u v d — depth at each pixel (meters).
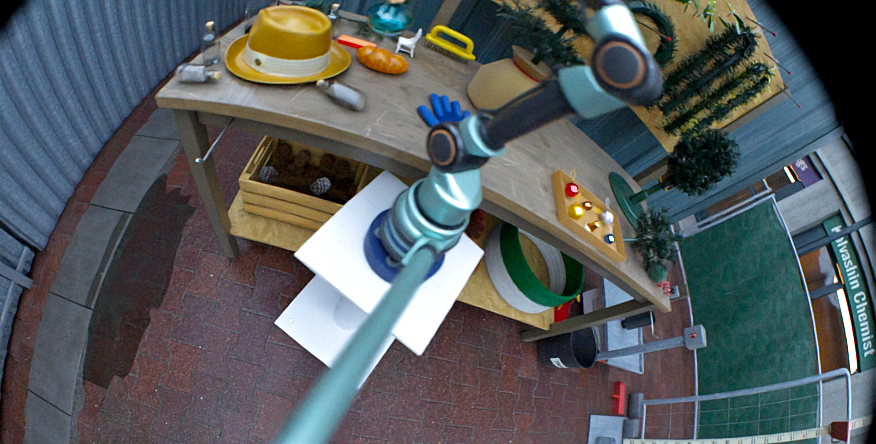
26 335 0.639
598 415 1.661
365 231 0.623
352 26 0.550
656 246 0.596
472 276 1.247
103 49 0.514
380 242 0.577
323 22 0.377
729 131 0.451
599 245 0.613
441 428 1.276
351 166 1.063
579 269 1.236
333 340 1.189
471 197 0.405
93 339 0.822
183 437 0.902
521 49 0.464
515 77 0.480
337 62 0.481
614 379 1.820
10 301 0.542
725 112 0.368
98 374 0.805
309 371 1.144
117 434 0.785
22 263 0.593
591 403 1.667
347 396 0.184
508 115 0.268
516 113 0.258
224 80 0.386
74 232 0.836
